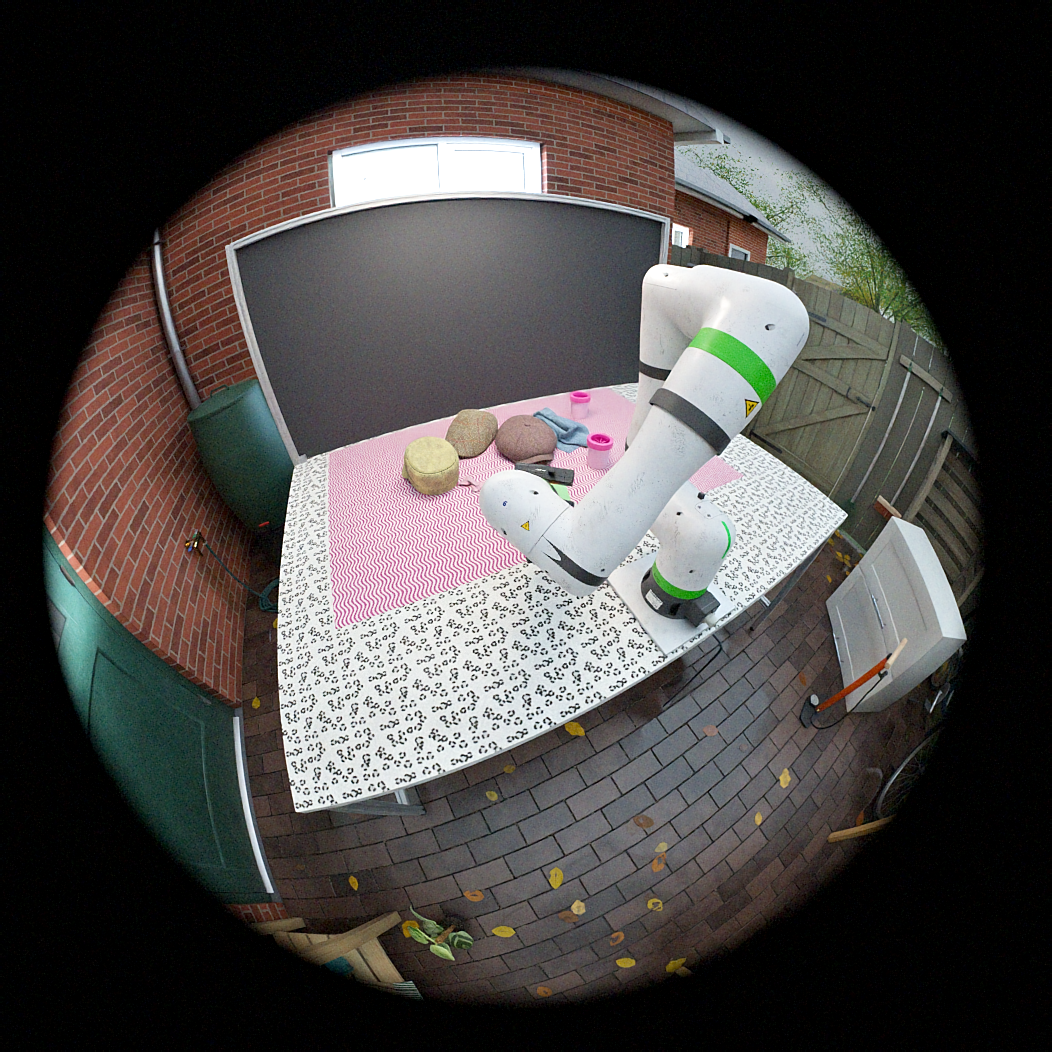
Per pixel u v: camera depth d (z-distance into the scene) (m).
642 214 1.044
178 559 1.160
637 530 0.426
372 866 0.854
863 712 1.062
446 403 1.405
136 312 0.711
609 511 0.422
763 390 0.313
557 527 0.464
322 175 0.959
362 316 1.015
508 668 0.644
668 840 0.908
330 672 0.631
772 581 0.755
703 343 0.326
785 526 0.901
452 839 0.970
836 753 0.968
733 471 1.114
